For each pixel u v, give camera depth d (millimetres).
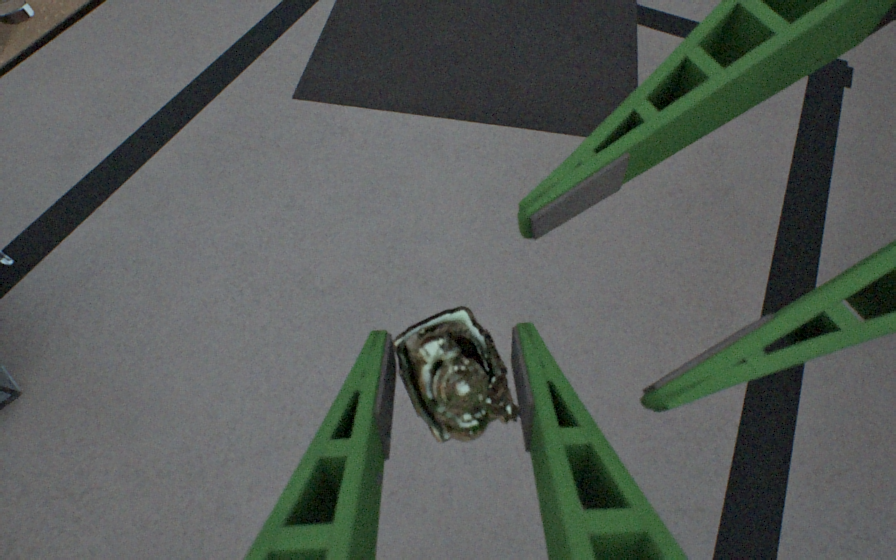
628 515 68
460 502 306
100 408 329
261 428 325
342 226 403
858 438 330
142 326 357
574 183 100
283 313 365
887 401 342
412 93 477
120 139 442
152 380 339
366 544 76
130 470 311
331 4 543
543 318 367
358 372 97
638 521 67
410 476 313
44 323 357
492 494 309
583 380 345
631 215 414
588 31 528
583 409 86
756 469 319
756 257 397
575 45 517
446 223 406
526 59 504
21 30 826
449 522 301
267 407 331
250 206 410
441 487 310
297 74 488
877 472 320
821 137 462
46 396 332
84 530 294
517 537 297
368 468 80
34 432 321
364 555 74
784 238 406
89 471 310
